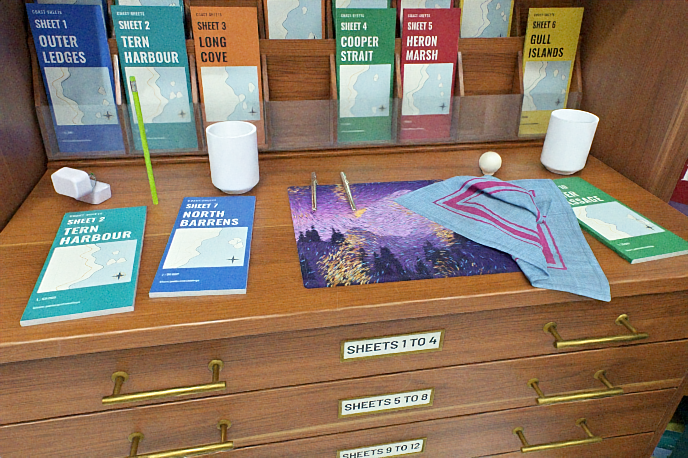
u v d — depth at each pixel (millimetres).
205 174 865
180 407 627
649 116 851
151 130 906
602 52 950
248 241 675
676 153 830
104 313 553
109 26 867
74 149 894
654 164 848
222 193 807
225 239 678
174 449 620
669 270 660
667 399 817
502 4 977
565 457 850
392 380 675
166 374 595
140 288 595
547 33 974
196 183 835
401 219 748
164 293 580
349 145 957
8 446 605
